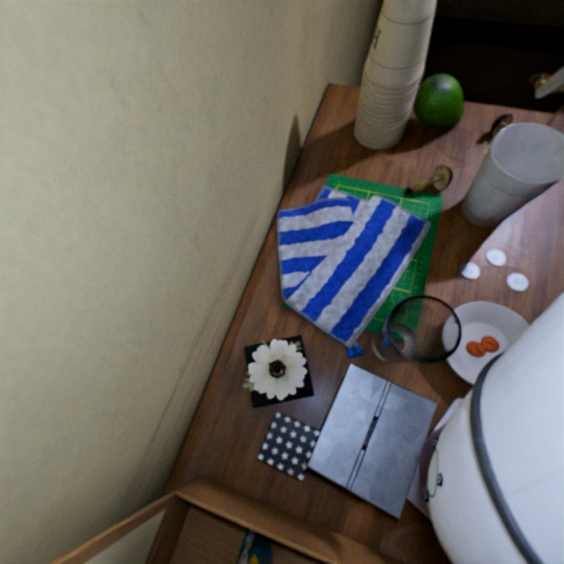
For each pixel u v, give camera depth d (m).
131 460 0.277
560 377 0.075
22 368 0.152
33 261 0.142
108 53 0.149
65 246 0.156
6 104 0.116
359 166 0.501
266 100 0.339
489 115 0.514
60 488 0.201
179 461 0.371
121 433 0.250
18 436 0.160
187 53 0.201
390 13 0.354
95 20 0.139
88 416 0.207
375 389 0.295
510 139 0.382
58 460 0.192
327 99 0.560
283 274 0.439
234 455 0.368
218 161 0.277
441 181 0.463
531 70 1.716
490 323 0.386
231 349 0.414
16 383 0.151
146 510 0.239
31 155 0.129
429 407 0.286
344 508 0.340
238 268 0.402
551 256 0.419
